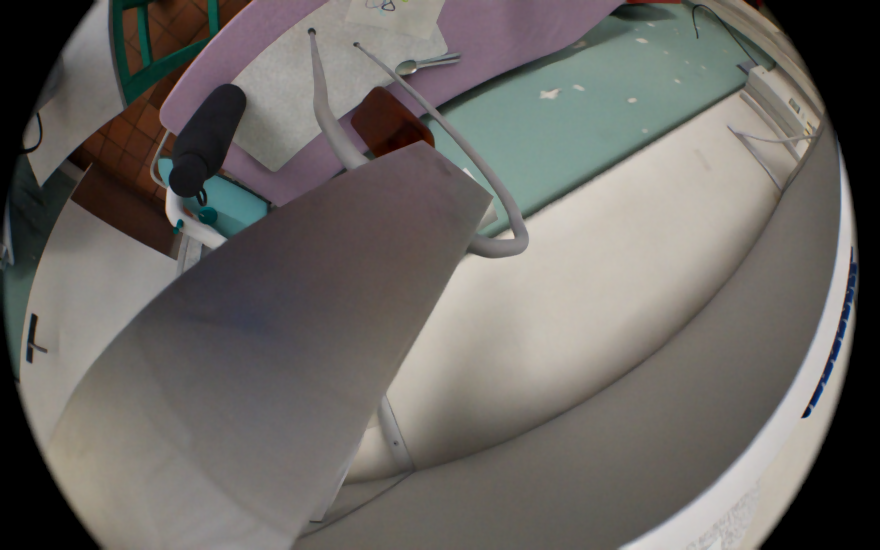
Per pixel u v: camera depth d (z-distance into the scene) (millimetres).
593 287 290
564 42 388
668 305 239
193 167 172
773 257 92
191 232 322
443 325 352
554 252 325
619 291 274
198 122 182
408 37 324
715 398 63
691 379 101
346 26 273
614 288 278
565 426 199
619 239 293
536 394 276
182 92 220
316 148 443
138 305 682
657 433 82
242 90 280
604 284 285
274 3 192
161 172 278
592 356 265
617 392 196
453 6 292
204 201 239
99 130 383
